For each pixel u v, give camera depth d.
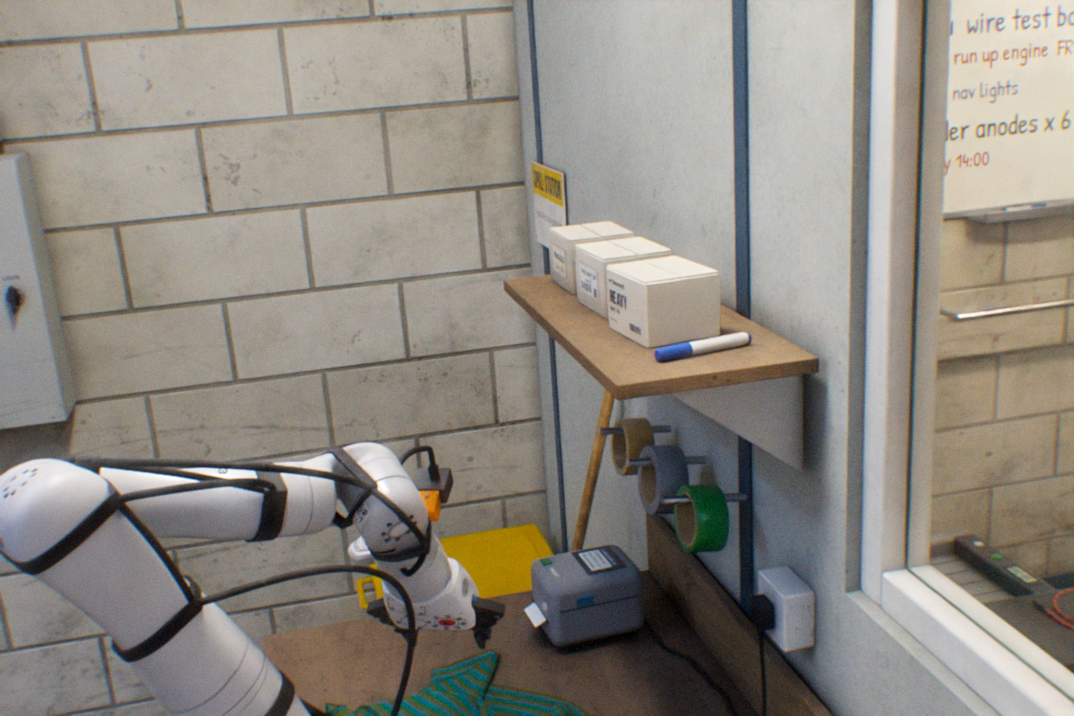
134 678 3.044
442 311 2.953
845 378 1.332
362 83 2.752
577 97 2.312
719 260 1.671
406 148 2.818
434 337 2.967
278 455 2.966
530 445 3.113
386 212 2.850
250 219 2.781
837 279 1.320
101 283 2.744
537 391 3.073
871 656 1.360
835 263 1.319
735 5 1.484
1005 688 1.128
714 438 1.790
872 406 1.318
